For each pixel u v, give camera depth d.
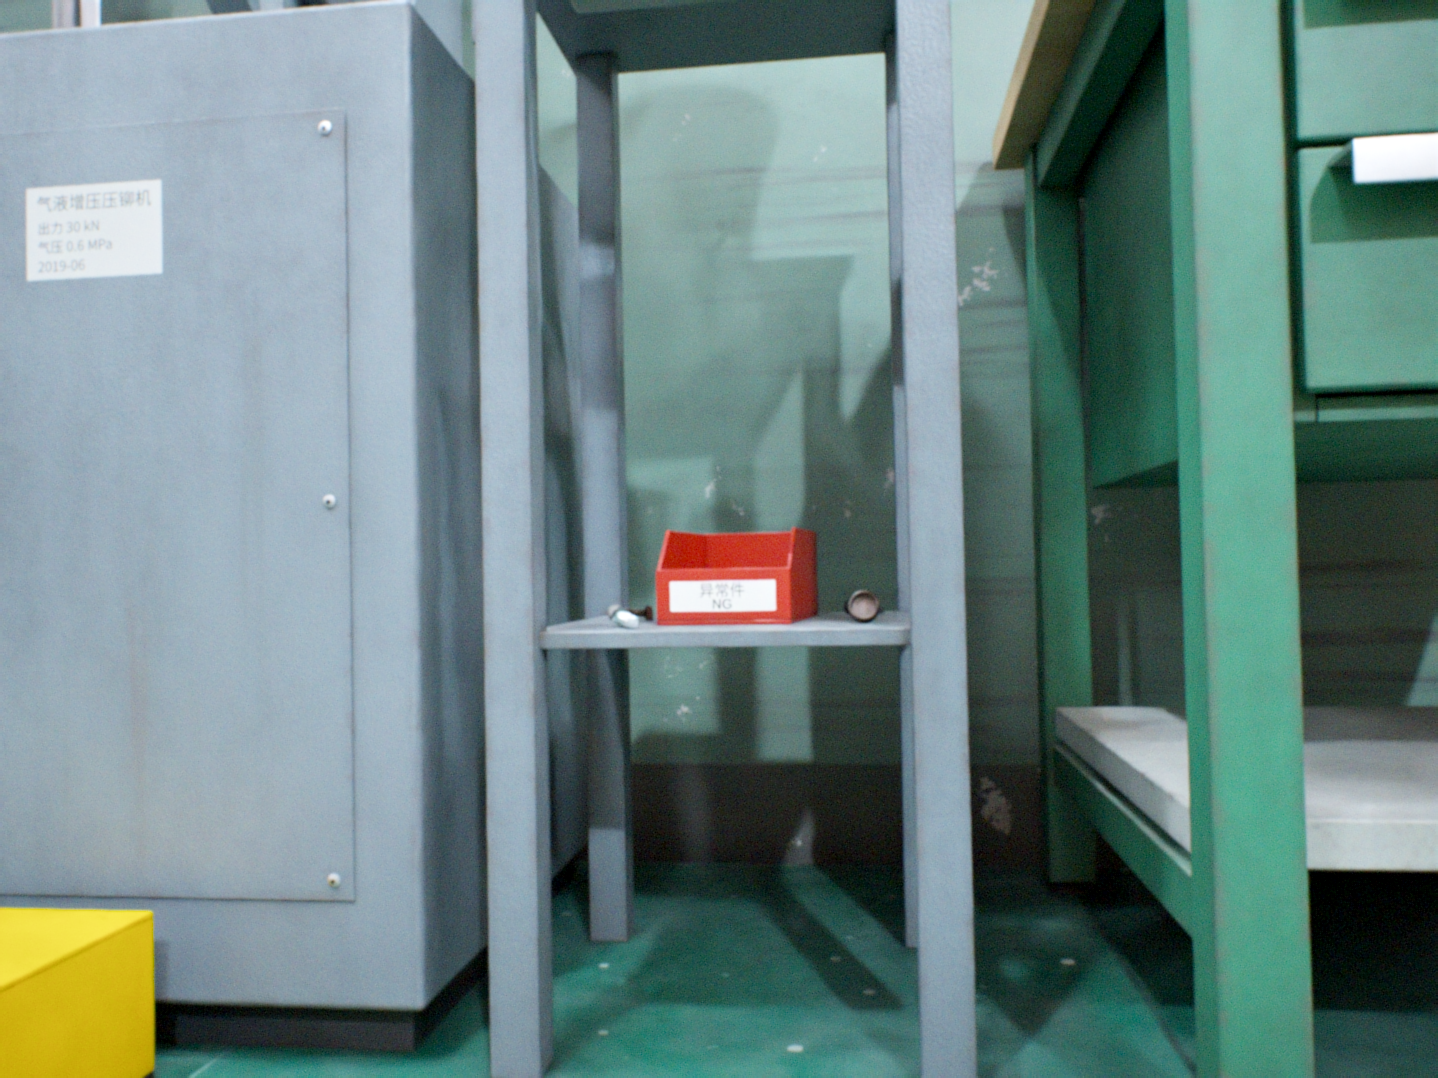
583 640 0.830
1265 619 0.642
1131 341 1.038
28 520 0.875
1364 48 0.641
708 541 1.055
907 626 0.817
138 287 0.867
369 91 0.849
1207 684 0.647
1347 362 0.639
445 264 0.908
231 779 0.849
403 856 0.833
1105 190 1.131
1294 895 0.636
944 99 0.786
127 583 0.863
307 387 0.848
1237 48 0.650
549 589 1.187
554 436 1.220
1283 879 0.637
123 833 0.859
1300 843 0.637
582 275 1.126
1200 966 0.673
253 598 0.850
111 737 0.862
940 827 0.777
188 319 0.861
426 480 0.858
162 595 0.859
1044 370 1.245
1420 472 1.076
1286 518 0.641
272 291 0.853
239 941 0.848
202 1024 0.882
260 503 0.851
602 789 1.112
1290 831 0.637
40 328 0.877
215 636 0.853
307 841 0.840
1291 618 0.640
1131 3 0.839
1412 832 0.678
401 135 0.845
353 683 0.841
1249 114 0.648
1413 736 0.989
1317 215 0.642
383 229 0.845
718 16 1.056
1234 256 0.648
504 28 0.828
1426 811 0.700
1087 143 1.119
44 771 0.869
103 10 1.435
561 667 1.227
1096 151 1.169
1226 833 0.642
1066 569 1.238
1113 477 1.125
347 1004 0.837
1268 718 0.640
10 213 0.882
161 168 0.867
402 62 0.846
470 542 0.951
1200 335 0.650
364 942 0.836
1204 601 0.649
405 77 0.846
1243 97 0.649
